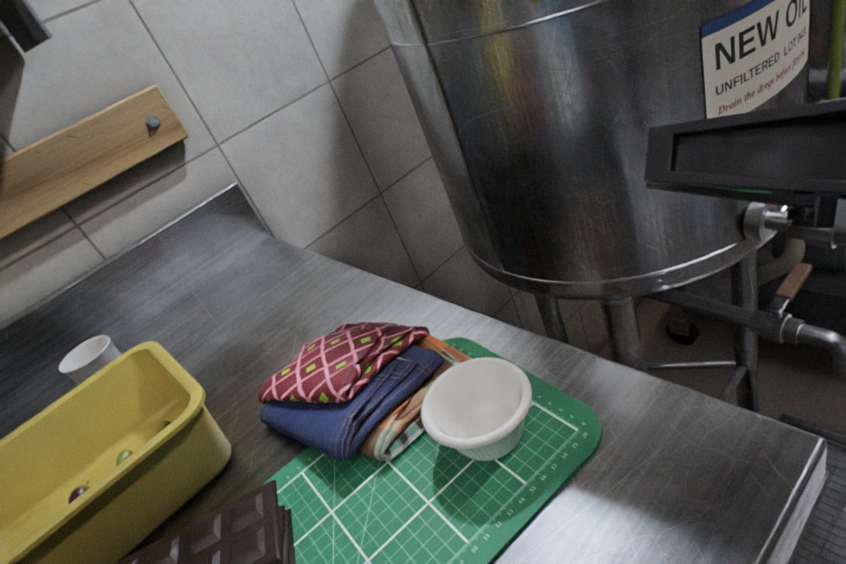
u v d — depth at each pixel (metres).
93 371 0.560
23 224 0.614
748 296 0.974
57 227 0.650
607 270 0.632
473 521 0.334
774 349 1.383
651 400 0.363
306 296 0.627
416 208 1.005
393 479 0.379
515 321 1.279
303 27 0.790
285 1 0.765
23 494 0.474
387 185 0.951
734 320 0.800
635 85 0.503
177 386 0.489
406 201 0.986
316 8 0.796
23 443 0.468
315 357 0.479
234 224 0.769
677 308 1.417
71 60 0.623
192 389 0.429
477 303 1.176
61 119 0.629
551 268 0.662
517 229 0.650
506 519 0.328
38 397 0.653
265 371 0.538
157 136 0.682
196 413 0.408
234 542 0.347
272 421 0.454
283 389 0.459
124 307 0.700
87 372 0.558
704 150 0.183
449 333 0.488
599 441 0.350
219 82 0.732
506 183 0.613
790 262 1.015
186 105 0.712
